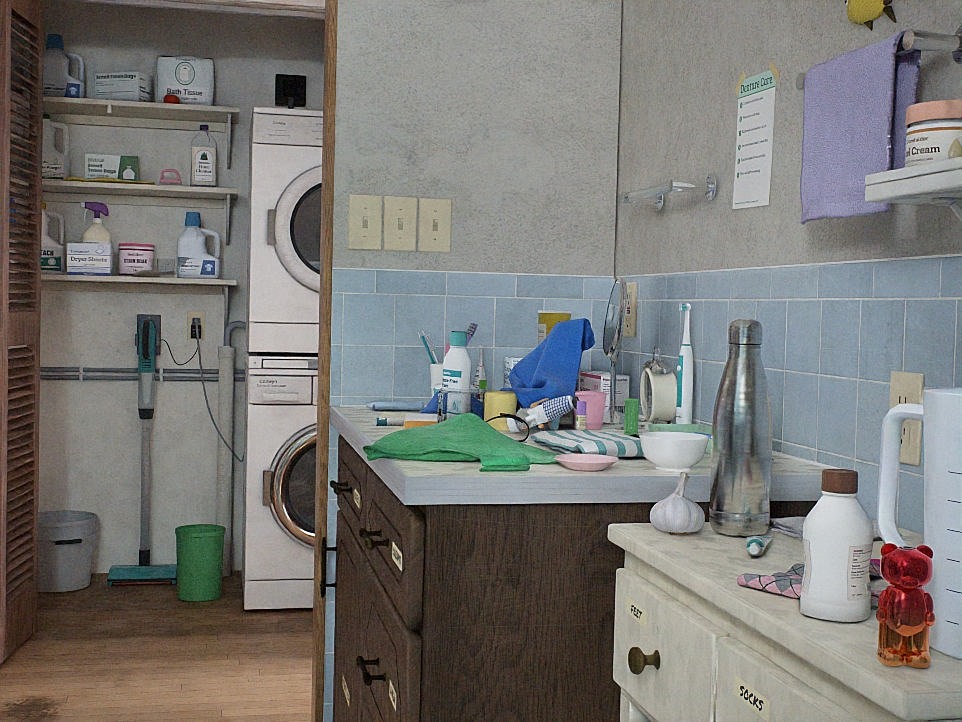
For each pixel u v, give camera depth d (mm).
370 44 2537
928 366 1478
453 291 2591
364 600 2049
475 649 1552
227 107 4476
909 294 1522
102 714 3122
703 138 2197
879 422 1586
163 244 4729
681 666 1258
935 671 900
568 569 1574
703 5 2207
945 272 1447
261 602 4175
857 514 1038
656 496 1582
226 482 4717
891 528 1036
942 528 938
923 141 1308
